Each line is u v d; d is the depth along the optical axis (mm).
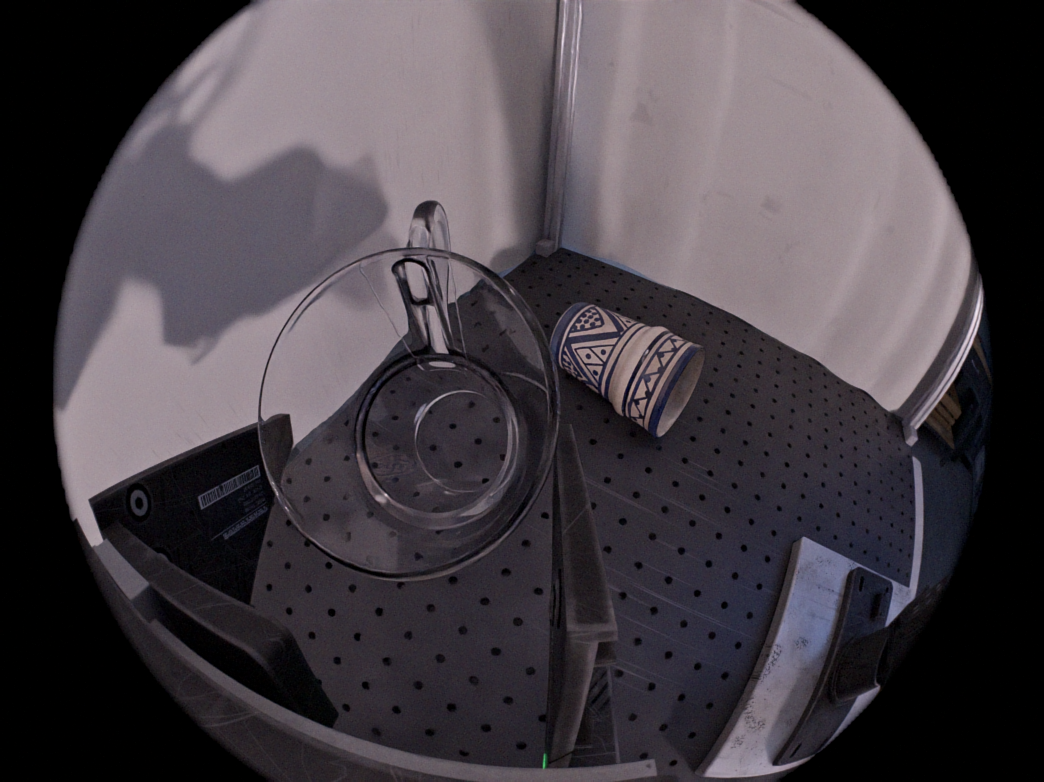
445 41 196
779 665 158
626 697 172
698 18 201
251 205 159
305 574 214
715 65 236
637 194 405
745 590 215
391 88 197
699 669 180
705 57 235
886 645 96
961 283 158
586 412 321
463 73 232
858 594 172
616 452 296
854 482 271
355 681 169
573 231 492
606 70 305
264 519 88
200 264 148
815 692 129
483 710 166
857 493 260
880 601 154
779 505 260
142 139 64
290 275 209
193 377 171
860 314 308
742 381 353
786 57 180
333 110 169
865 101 144
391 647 189
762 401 336
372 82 182
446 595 218
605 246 478
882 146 168
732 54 216
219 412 199
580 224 475
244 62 92
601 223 455
